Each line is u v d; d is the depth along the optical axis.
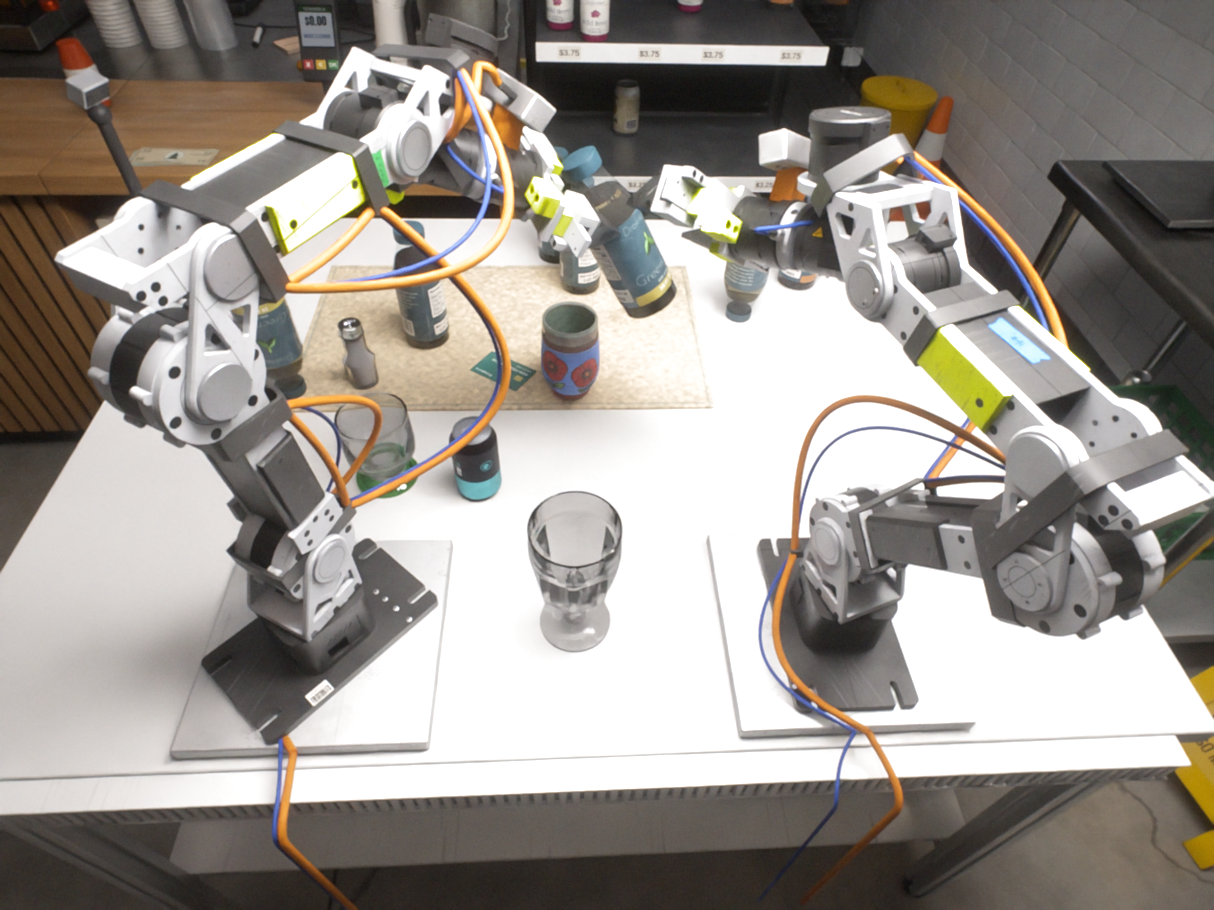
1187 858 1.428
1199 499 0.420
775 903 1.351
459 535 0.892
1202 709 0.775
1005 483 0.478
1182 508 0.415
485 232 1.359
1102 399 0.468
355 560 0.830
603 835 1.205
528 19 1.794
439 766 0.710
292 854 0.676
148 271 0.420
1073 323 2.351
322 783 0.696
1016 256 0.619
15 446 2.037
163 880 1.084
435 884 1.352
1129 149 2.111
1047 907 1.362
